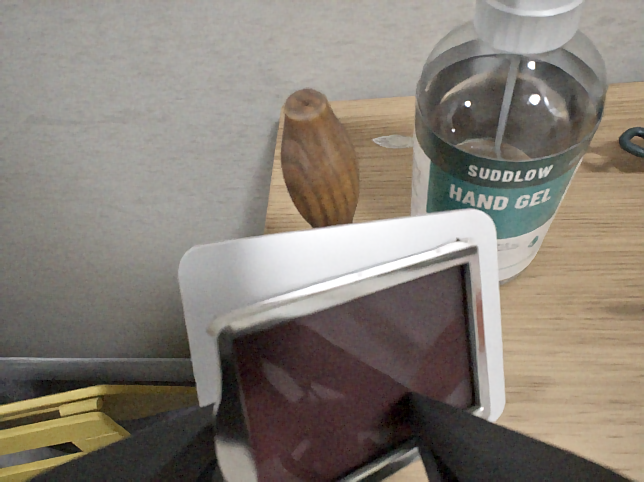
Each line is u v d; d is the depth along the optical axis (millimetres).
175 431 104
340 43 347
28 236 601
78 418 471
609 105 331
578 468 82
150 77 381
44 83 391
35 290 740
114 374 1072
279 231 308
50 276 696
